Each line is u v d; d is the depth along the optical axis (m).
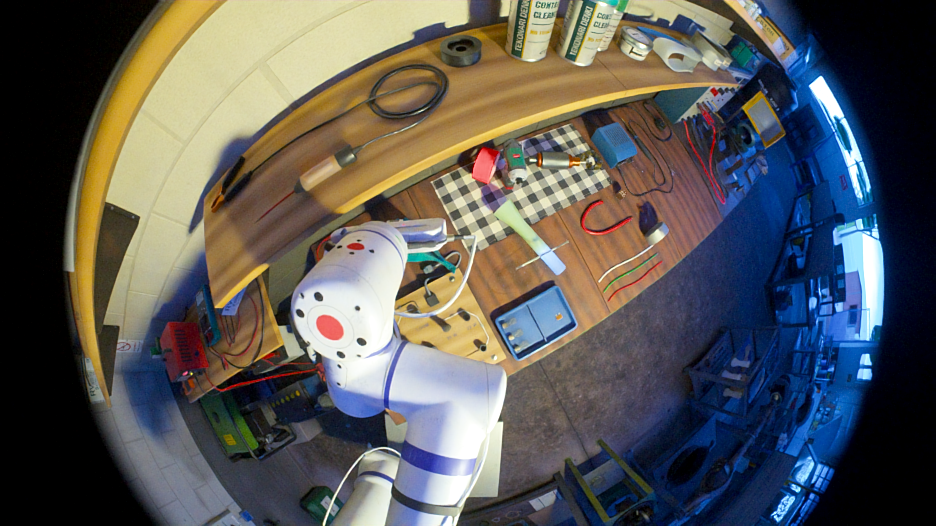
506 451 1.630
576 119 0.950
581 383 1.693
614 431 1.640
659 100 0.948
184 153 0.207
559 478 1.508
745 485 0.707
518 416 1.666
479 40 0.318
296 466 1.553
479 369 0.336
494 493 0.896
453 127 0.324
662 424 1.634
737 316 1.739
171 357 0.339
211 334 0.488
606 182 0.916
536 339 0.847
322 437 1.616
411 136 0.322
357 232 0.332
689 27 0.390
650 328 1.736
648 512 0.709
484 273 0.875
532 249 0.885
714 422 1.223
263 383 1.430
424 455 0.275
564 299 0.842
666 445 1.602
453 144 0.321
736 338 1.712
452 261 0.879
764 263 1.807
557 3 0.219
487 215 0.896
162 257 0.303
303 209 0.311
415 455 0.278
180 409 0.615
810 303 0.869
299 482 1.422
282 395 1.035
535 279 0.873
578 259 0.882
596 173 0.920
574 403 1.675
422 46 0.346
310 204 0.311
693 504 0.658
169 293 0.410
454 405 0.303
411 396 0.305
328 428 1.629
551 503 1.414
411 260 0.876
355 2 0.217
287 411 1.024
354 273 0.246
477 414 0.303
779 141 2.166
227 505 0.411
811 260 0.911
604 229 0.895
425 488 0.253
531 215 0.897
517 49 0.321
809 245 1.109
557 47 0.337
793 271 1.630
